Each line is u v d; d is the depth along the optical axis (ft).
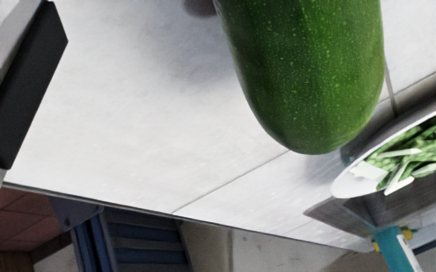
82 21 0.479
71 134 0.664
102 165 0.788
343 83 0.440
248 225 1.606
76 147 0.702
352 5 0.366
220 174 1.043
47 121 0.614
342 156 1.276
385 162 1.163
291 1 0.342
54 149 0.684
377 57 0.459
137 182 0.909
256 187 1.237
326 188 1.545
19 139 0.253
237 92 0.735
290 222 1.834
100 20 0.487
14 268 8.453
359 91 0.463
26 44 0.252
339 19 0.371
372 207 3.159
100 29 0.499
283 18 0.358
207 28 0.565
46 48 0.269
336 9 0.360
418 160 1.177
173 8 0.512
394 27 0.735
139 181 0.908
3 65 0.239
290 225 1.890
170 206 1.113
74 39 0.498
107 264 5.583
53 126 0.630
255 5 0.352
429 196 3.082
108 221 5.900
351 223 2.418
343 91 0.450
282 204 1.516
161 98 0.668
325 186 1.514
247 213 1.451
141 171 0.869
